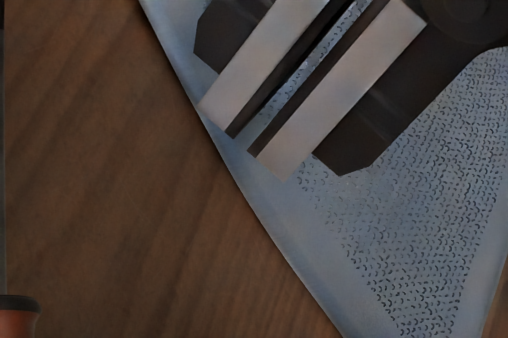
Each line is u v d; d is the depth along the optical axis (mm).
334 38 449
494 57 577
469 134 537
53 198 317
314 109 167
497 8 145
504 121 572
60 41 330
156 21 361
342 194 434
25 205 308
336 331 423
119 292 333
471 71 551
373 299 438
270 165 176
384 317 443
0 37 288
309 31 161
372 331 433
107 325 326
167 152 361
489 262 528
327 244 418
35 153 314
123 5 355
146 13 361
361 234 441
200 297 362
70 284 317
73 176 325
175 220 359
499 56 583
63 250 317
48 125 320
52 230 315
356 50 159
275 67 166
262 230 396
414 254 473
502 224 548
